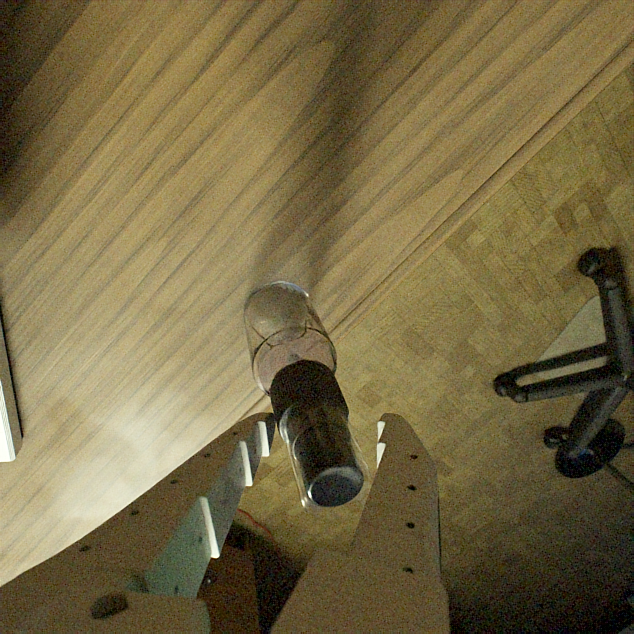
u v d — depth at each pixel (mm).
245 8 129
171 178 145
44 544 205
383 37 141
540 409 1290
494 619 1851
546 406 1290
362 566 56
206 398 189
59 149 134
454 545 1517
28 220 141
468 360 1132
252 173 150
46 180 137
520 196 947
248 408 196
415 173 164
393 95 150
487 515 1480
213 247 159
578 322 1158
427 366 1109
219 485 91
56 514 198
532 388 1100
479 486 1394
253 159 148
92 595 52
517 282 1053
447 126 159
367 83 146
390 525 75
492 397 1218
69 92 128
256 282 169
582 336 1186
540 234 1004
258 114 142
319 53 139
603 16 154
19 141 130
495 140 166
